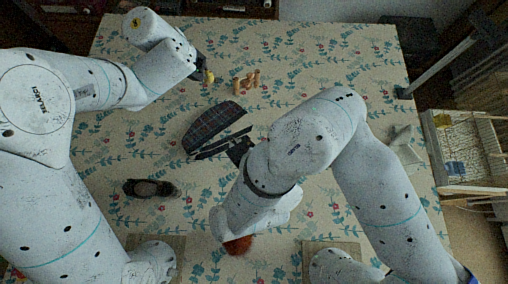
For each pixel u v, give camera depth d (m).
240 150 0.771
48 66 0.234
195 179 0.882
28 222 0.242
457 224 1.669
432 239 0.368
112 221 0.823
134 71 0.551
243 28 1.168
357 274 0.522
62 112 0.250
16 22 1.831
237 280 0.761
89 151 0.918
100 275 0.329
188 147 0.906
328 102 0.343
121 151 0.920
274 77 1.060
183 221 0.826
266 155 0.381
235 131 0.958
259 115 0.987
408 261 0.370
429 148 1.035
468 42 0.722
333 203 0.856
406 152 0.915
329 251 0.783
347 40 1.147
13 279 0.754
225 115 0.956
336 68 1.083
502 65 1.515
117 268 0.358
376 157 0.356
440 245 0.379
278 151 0.338
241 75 1.062
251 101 1.012
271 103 1.009
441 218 0.841
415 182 0.888
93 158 0.908
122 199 0.852
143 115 0.980
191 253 0.789
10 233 0.239
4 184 0.224
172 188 0.751
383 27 1.182
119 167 0.896
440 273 0.371
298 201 0.608
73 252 0.288
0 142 0.203
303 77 1.062
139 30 0.536
